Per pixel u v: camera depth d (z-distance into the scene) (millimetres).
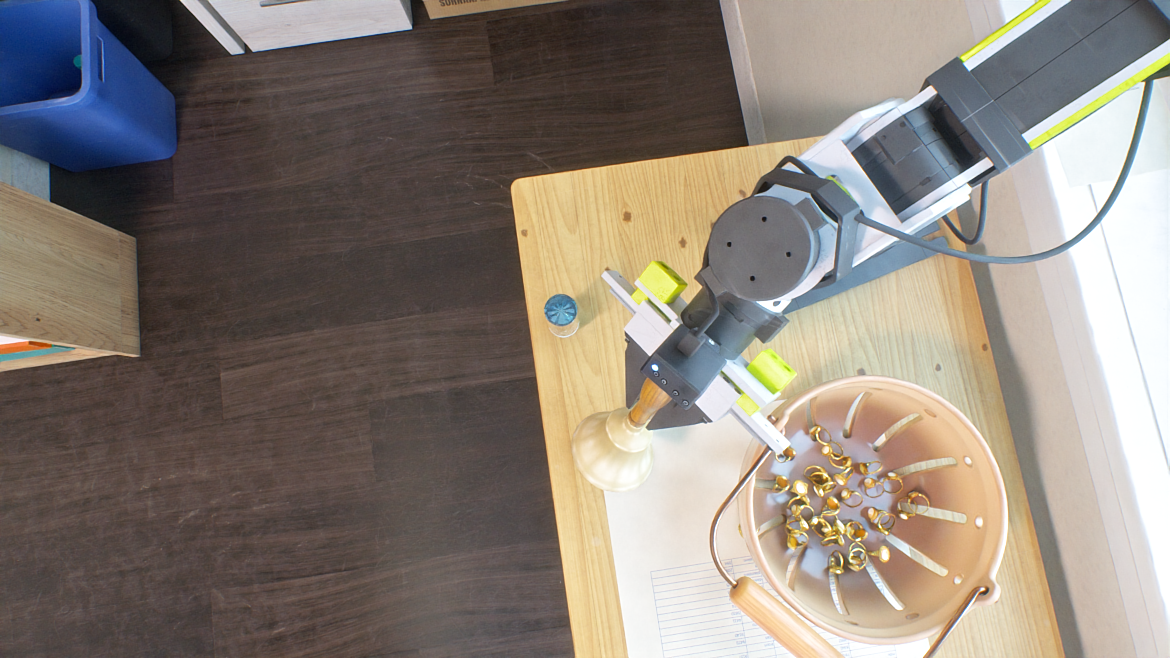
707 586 635
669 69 1588
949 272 685
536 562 1406
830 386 570
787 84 1288
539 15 1612
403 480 1434
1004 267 731
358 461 1440
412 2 1619
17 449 1446
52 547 1412
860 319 677
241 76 1588
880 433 642
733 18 1529
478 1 1570
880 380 571
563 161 1551
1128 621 609
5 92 1408
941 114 415
